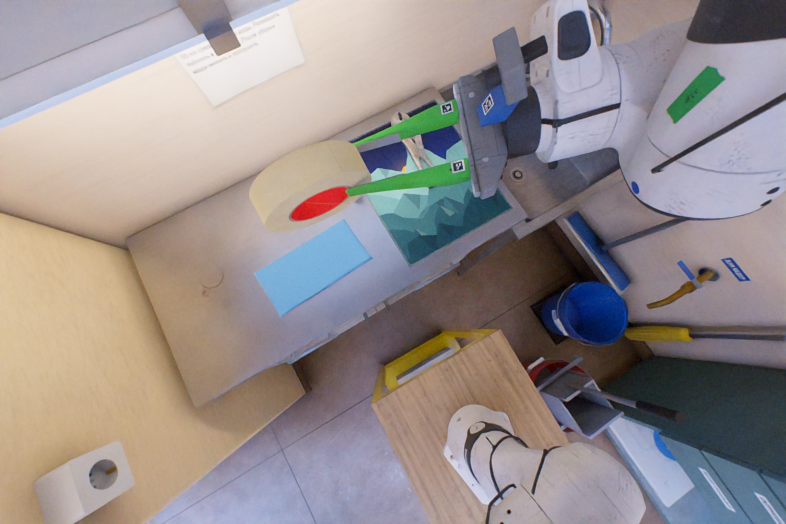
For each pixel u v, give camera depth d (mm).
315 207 366
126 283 671
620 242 1172
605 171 1058
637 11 813
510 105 238
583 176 1147
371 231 707
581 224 1319
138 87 444
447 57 733
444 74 784
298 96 606
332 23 511
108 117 458
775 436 758
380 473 1353
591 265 1457
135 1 205
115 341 565
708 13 150
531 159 1161
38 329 451
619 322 1271
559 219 1493
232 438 726
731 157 173
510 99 225
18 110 229
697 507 1238
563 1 208
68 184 518
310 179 263
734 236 876
